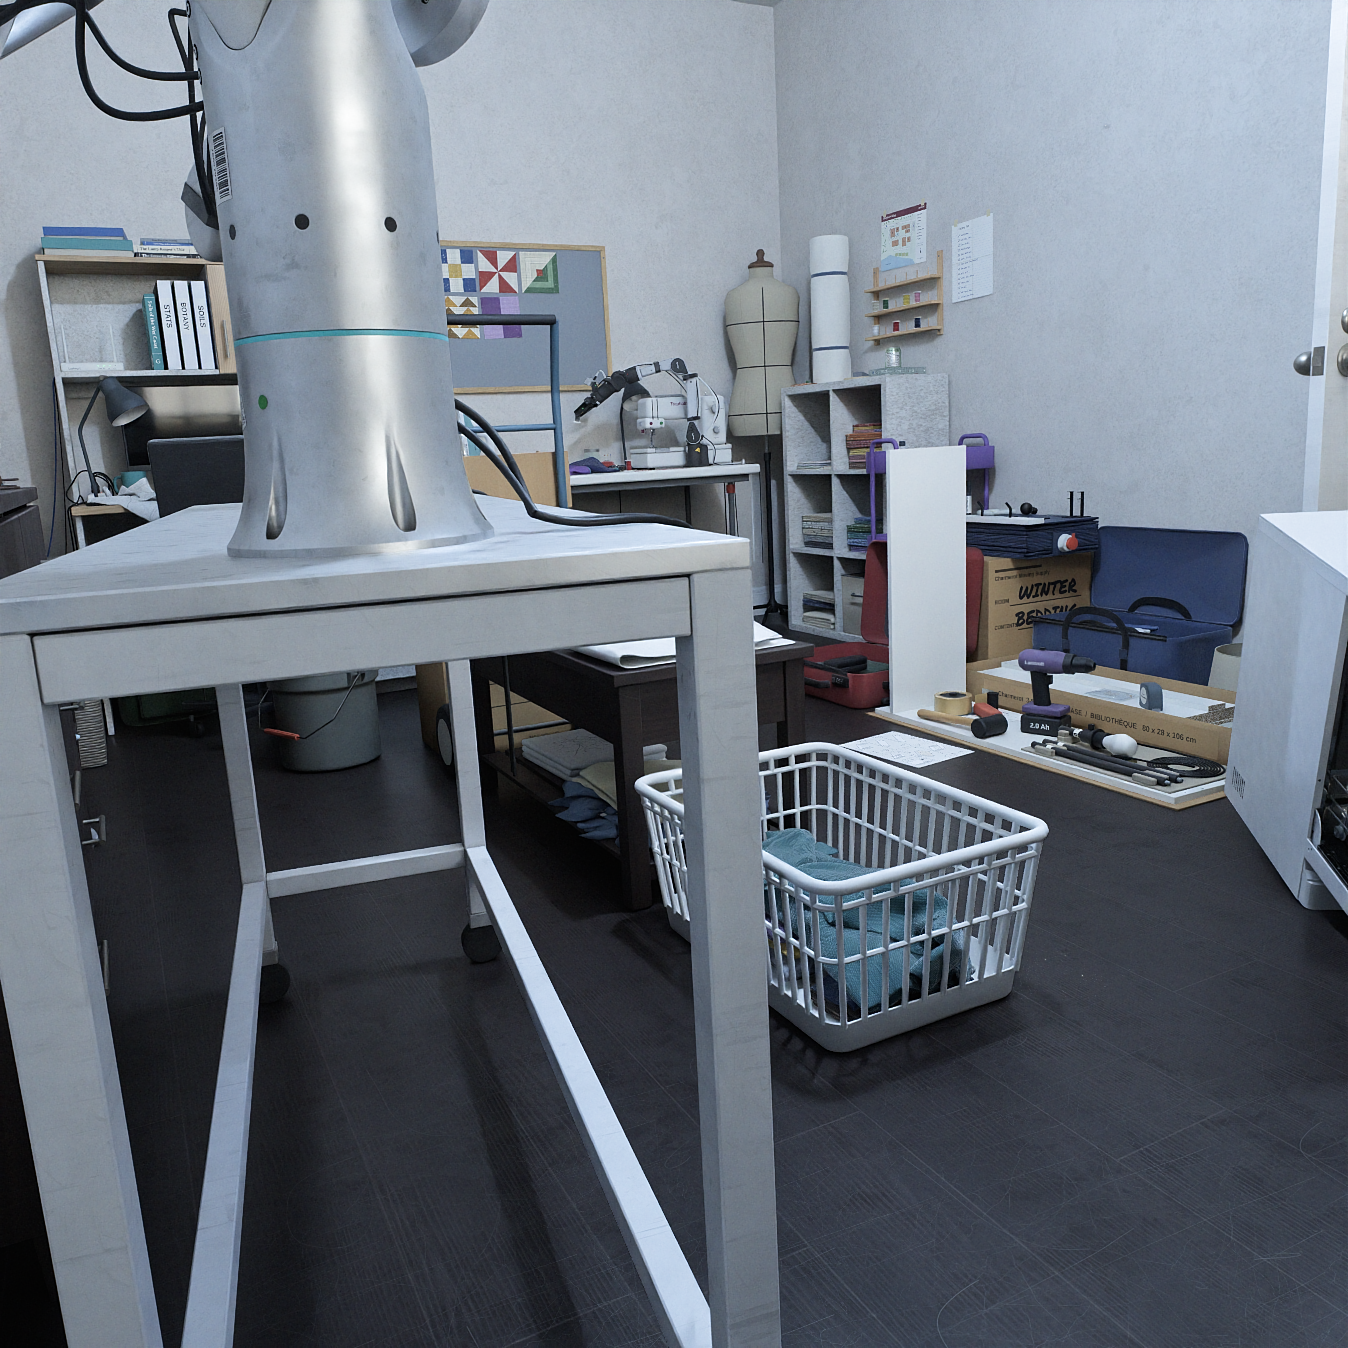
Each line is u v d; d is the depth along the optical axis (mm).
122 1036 1674
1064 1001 1630
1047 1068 1462
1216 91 3155
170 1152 1382
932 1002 1573
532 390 4701
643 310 4903
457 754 1775
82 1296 539
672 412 4580
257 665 517
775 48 4996
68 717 2001
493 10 4419
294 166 588
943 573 3282
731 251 5057
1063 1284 1094
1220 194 3186
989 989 1624
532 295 4644
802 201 4970
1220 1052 1478
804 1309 1080
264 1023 1690
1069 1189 1229
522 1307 1101
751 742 603
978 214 4033
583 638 565
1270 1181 1225
